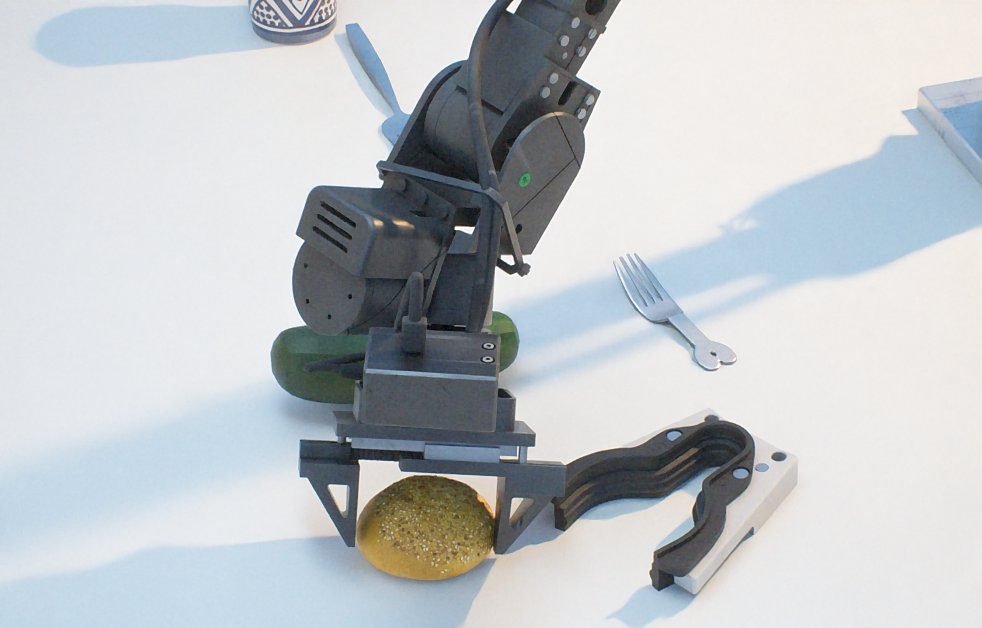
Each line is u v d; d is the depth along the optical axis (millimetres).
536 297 1665
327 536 1481
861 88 1864
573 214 1741
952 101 1814
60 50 1933
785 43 1918
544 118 1370
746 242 1710
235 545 1476
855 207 1741
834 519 1483
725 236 1716
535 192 1390
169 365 1615
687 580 1423
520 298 1665
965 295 1657
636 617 1421
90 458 1542
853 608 1423
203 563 1464
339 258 1362
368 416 1309
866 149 1799
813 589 1436
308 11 1915
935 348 1612
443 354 1315
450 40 1932
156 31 1953
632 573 1450
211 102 1868
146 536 1484
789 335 1626
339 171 1790
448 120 1396
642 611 1424
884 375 1591
